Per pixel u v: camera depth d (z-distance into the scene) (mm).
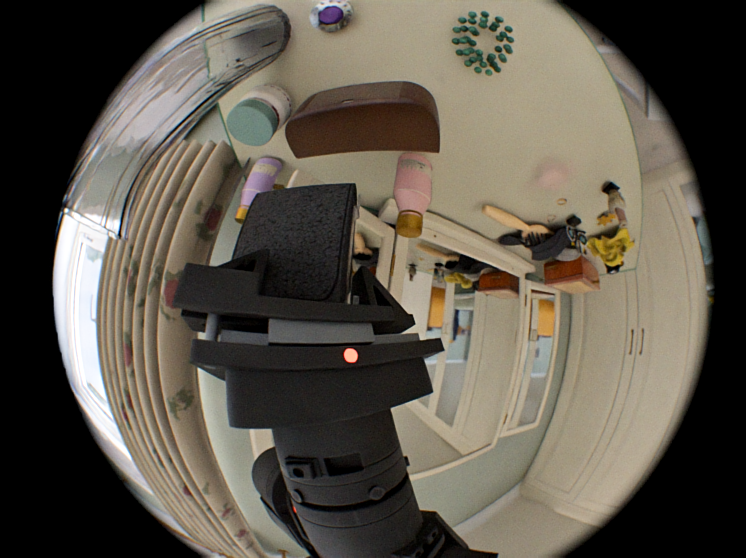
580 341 717
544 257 412
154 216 130
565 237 274
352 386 57
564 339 783
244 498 167
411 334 91
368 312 75
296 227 112
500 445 497
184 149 152
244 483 191
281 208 117
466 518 399
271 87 100
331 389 53
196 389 171
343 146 159
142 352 105
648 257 290
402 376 69
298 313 58
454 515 378
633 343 338
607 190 121
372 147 158
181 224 157
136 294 108
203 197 186
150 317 122
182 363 157
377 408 56
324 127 133
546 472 472
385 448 51
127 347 83
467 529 328
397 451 55
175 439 96
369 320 73
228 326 52
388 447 52
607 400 379
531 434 605
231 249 293
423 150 153
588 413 464
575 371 683
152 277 129
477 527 324
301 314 59
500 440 497
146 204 124
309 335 58
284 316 55
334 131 139
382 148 159
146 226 126
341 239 110
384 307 81
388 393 62
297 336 56
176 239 152
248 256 77
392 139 145
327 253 107
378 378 64
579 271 318
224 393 246
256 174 215
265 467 60
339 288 102
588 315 701
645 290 310
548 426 697
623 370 352
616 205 107
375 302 114
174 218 155
